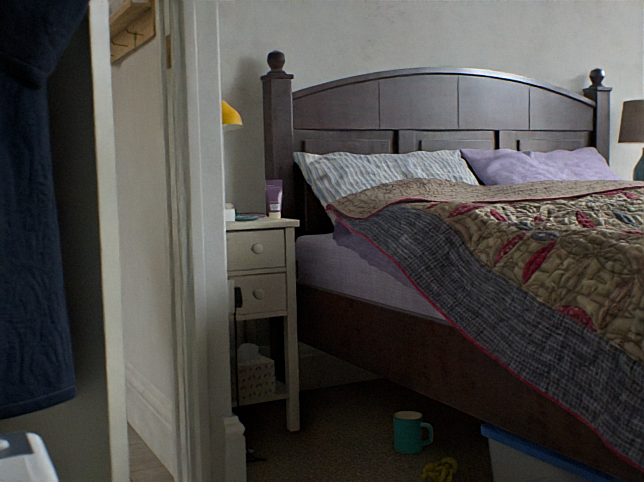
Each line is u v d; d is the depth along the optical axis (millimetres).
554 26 3120
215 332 1847
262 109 2580
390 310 1928
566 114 3076
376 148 2703
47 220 1004
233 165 2547
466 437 2179
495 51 2996
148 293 2155
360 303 2063
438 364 1754
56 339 1012
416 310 1922
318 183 2446
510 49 3028
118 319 1139
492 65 2994
